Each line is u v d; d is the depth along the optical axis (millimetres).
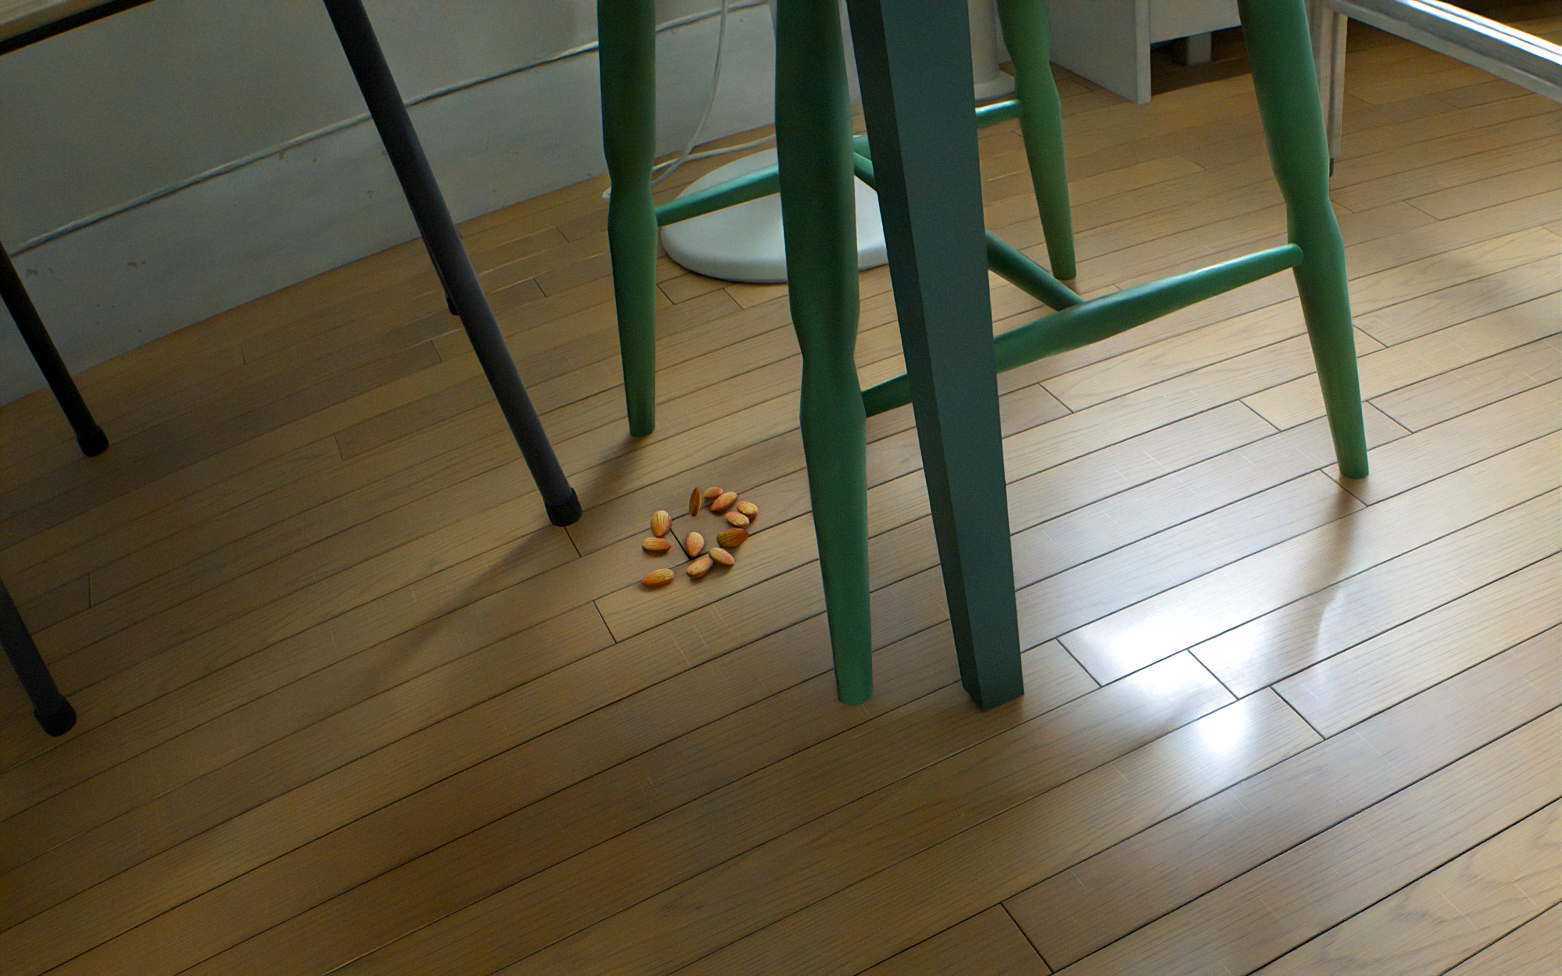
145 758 865
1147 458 1042
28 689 855
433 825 816
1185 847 792
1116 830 801
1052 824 805
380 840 809
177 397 1199
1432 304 1200
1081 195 1363
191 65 1149
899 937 755
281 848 807
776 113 655
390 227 1368
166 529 1047
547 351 1195
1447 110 1520
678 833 807
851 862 790
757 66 1484
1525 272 1243
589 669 904
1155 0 1451
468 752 856
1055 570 956
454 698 890
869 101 595
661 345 1189
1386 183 1376
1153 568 955
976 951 748
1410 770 827
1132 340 1161
